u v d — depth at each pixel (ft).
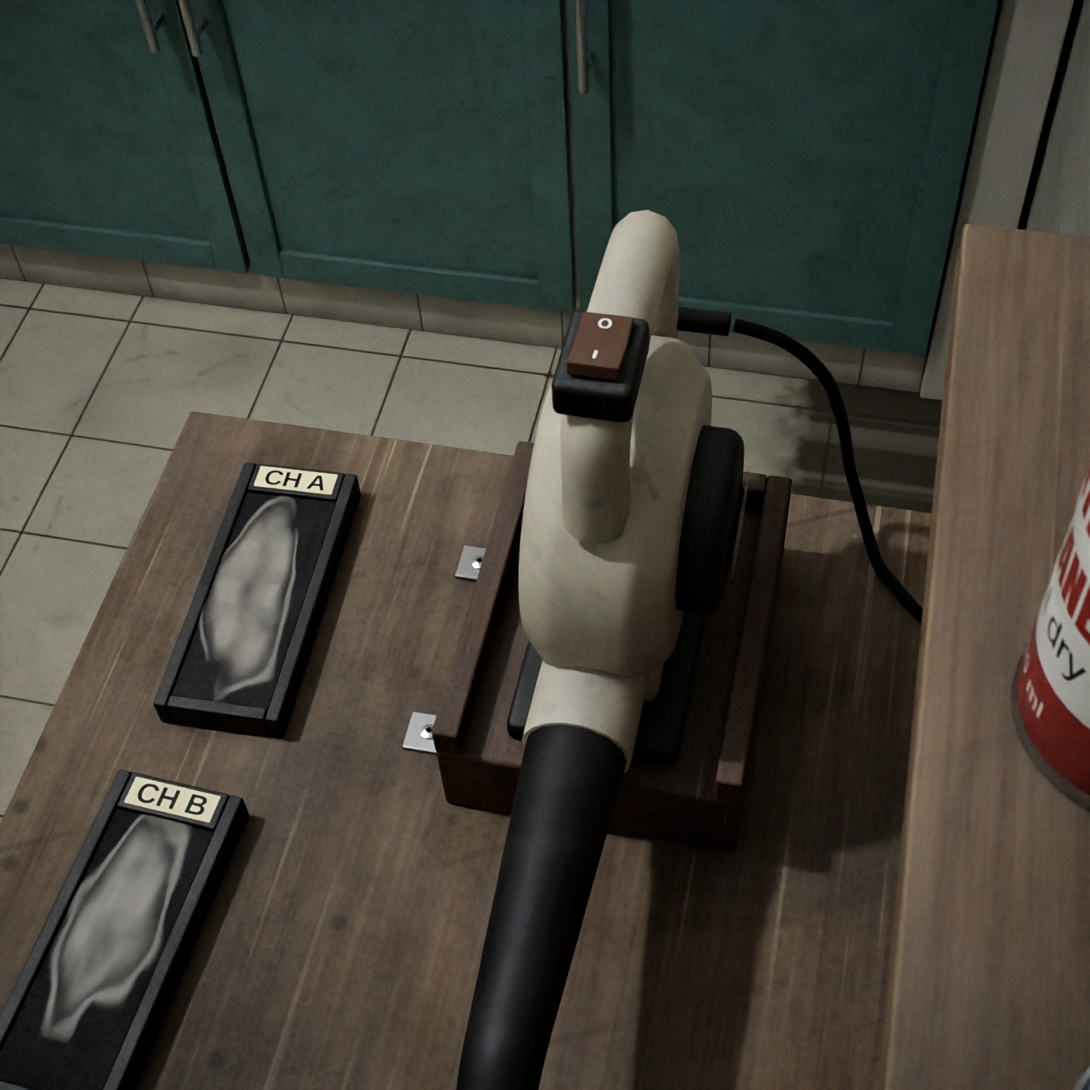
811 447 7.063
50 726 3.152
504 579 3.014
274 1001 2.788
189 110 6.728
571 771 2.518
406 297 7.458
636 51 6.037
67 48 6.643
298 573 3.269
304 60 6.419
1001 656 1.446
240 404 7.401
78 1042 2.698
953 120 5.936
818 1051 2.685
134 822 2.944
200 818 2.932
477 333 7.546
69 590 6.806
